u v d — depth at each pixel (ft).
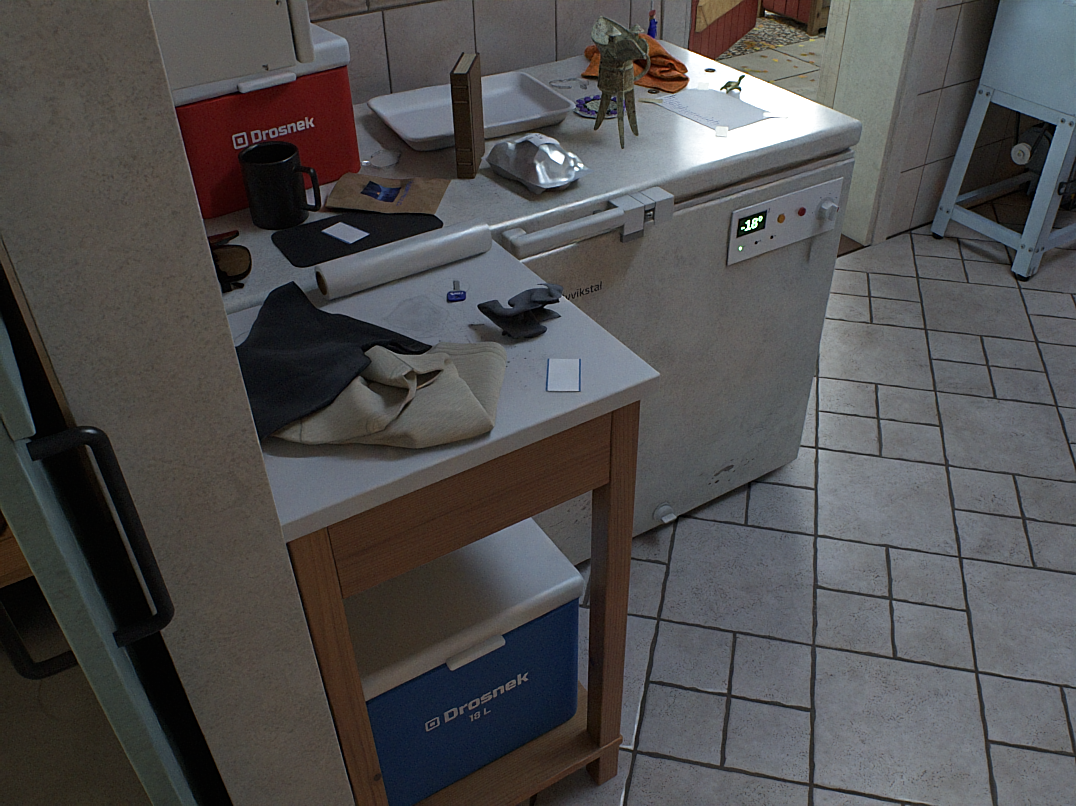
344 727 3.848
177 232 2.175
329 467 3.278
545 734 5.212
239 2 2.184
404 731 4.491
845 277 9.892
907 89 9.367
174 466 2.499
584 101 6.016
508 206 4.879
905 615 6.323
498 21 6.682
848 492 7.291
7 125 1.871
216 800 4.466
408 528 3.447
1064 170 9.093
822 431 7.883
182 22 2.141
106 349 2.230
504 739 5.012
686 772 5.442
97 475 2.391
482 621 4.418
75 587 2.047
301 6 2.264
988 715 5.694
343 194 4.873
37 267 2.047
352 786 4.112
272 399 3.440
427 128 5.740
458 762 4.890
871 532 6.946
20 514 1.886
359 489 3.187
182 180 2.119
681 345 5.959
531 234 4.699
